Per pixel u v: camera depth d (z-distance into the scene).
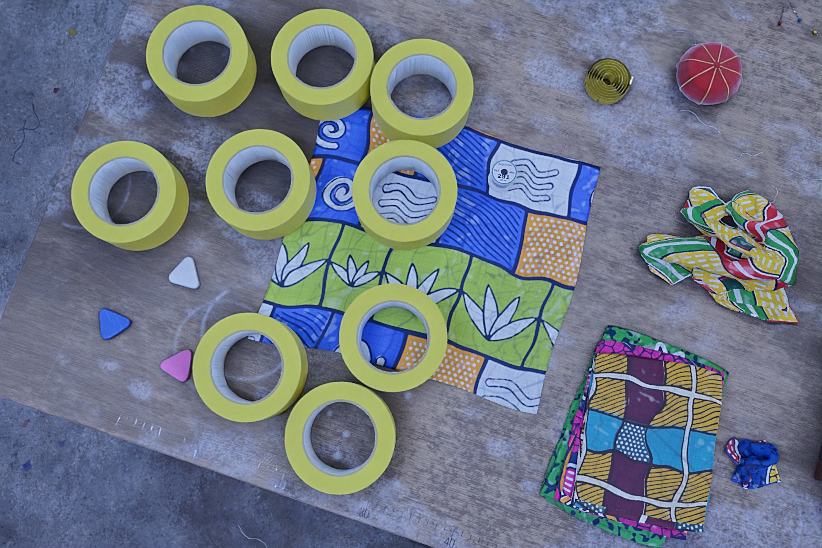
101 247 0.898
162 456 1.704
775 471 0.852
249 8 0.942
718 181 0.904
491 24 0.936
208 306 0.887
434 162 0.858
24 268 0.895
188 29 0.898
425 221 0.848
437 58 0.877
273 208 0.850
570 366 0.873
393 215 0.900
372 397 0.820
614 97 0.911
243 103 0.923
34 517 1.687
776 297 0.877
